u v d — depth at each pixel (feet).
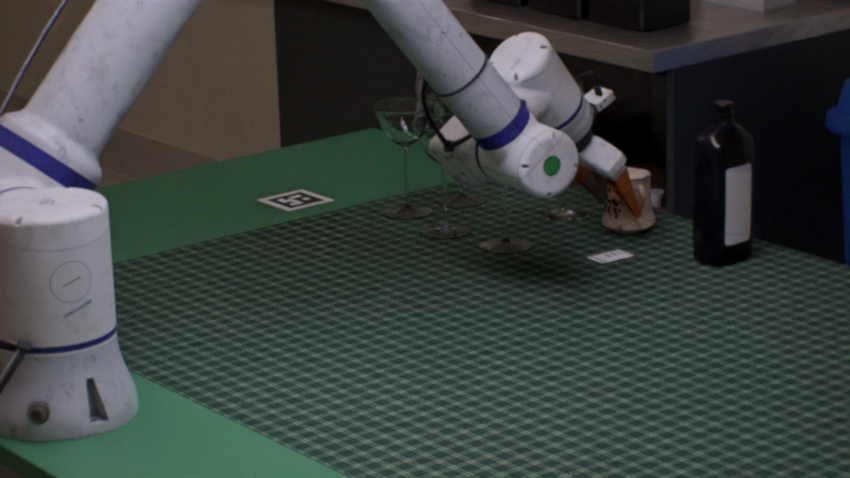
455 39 10.536
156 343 10.772
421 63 10.569
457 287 11.432
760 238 14.518
